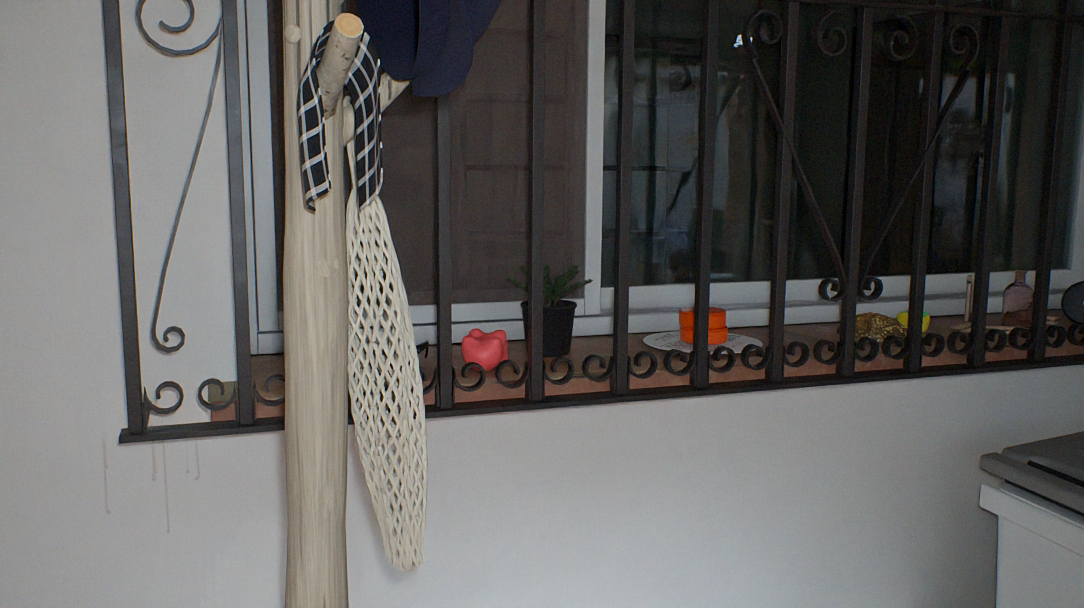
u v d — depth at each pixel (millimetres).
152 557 1306
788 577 1664
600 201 1622
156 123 1228
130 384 1115
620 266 1298
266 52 1413
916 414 1704
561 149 1593
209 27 1232
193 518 1316
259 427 1159
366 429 877
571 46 1575
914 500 1731
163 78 1223
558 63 1570
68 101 1191
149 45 1212
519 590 1496
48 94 1183
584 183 1617
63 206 1207
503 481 1460
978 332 1520
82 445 1255
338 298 829
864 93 1385
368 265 839
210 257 1273
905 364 1493
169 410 1134
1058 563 1416
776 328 1395
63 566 1270
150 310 1258
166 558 1312
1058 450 1515
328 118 799
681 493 1567
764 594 1652
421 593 1443
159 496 1297
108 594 1294
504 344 1390
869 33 1373
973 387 1738
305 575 862
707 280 1345
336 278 824
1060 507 1437
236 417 1161
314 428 838
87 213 1217
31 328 1215
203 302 1279
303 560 861
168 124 1233
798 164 1363
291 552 868
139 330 1258
